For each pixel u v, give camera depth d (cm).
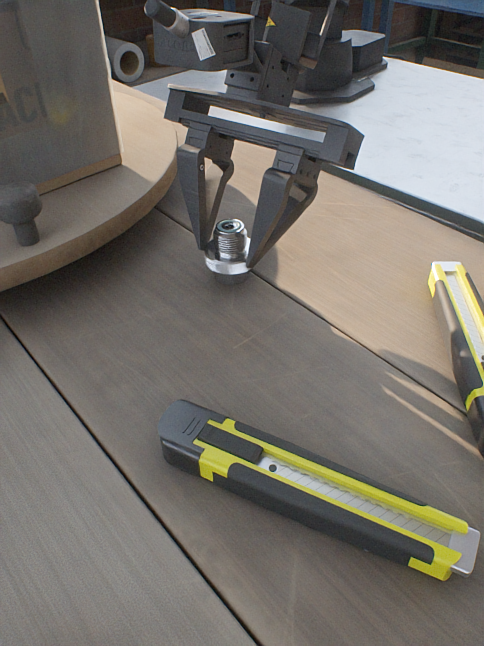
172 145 51.8
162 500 28.2
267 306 40.2
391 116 83.2
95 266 44.8
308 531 26.7
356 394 33.5
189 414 29.9
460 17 344.7
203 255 45.6
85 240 40.2
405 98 89.4
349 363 35.5
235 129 37.9
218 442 28.3
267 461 28.1
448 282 39.4
